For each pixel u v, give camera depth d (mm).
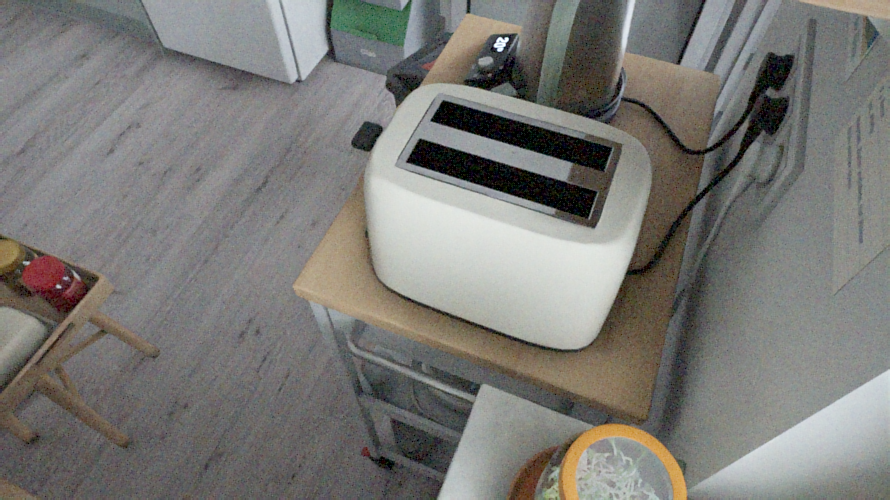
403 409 958
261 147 1949
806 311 387
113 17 2242
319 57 2124
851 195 376
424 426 955
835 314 346
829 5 209
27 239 1740
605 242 470
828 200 413
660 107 831
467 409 947
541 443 538
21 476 1363
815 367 348
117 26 2277
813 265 401
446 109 571
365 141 570
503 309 576
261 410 1450
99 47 2244
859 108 410
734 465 425
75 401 1223
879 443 328
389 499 1334
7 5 2396
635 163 517
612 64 750
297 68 2027
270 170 1892
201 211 1799
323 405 1457
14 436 1415
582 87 759
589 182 504
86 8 2263
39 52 2227
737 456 420
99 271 1677
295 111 2045
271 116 2031
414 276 596
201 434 1417
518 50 791
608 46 720
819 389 334
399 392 1005
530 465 512
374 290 664
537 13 715
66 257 1704
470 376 706
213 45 2008
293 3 1866
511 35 874
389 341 719
